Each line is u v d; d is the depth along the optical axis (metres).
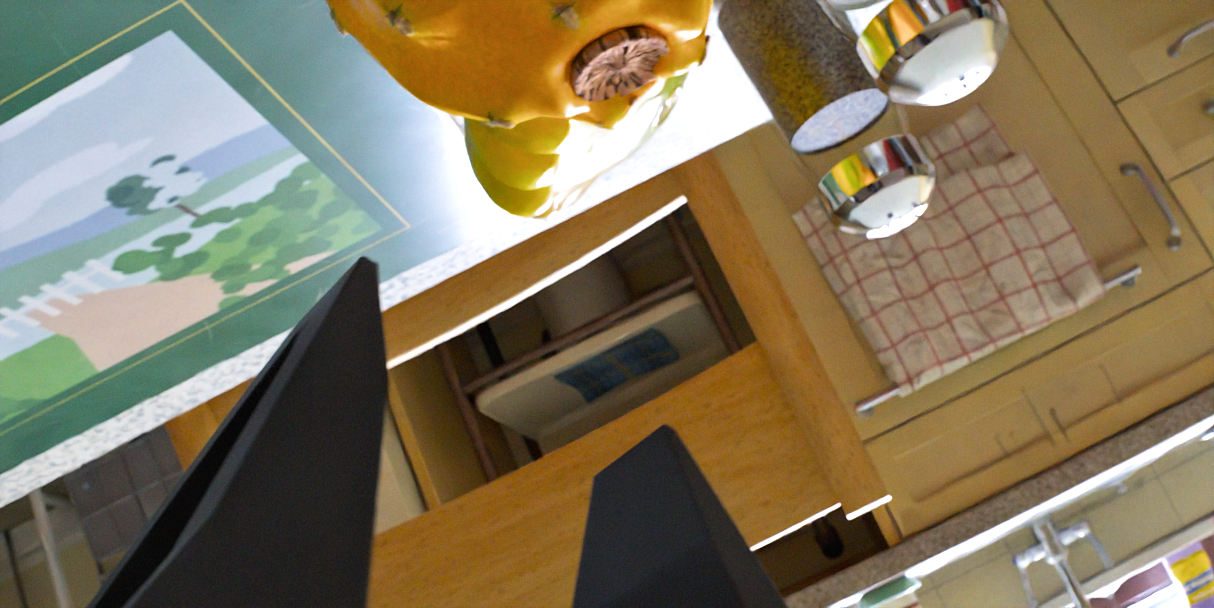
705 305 1.756
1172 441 1.555
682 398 0.707
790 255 1.684
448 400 2.021
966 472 1.560
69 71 0.252
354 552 0.065
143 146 0.289
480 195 0.391
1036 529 1.971
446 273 0.446
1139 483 2.043
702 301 1.797
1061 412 1.553
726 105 0.416
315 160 0.330
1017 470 1.538
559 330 2.159
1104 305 1.571
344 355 0.080
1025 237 1.554
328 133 0.321
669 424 0.710
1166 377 1.535
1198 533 1.986
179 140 0.294
